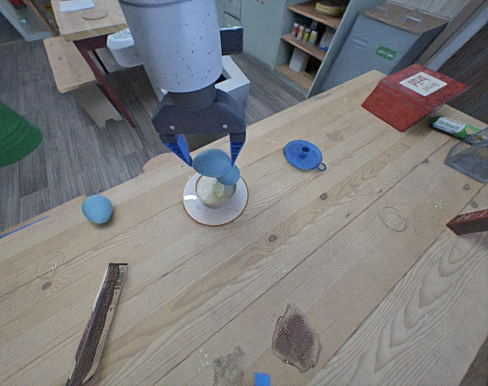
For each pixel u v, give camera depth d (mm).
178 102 161
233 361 279
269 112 1747
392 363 280
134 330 297
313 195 437
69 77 1248
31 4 2167
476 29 1099
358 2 1216
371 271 349
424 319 310
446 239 384
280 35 1762
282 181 458
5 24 2848
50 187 1271
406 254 366
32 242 371
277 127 566
